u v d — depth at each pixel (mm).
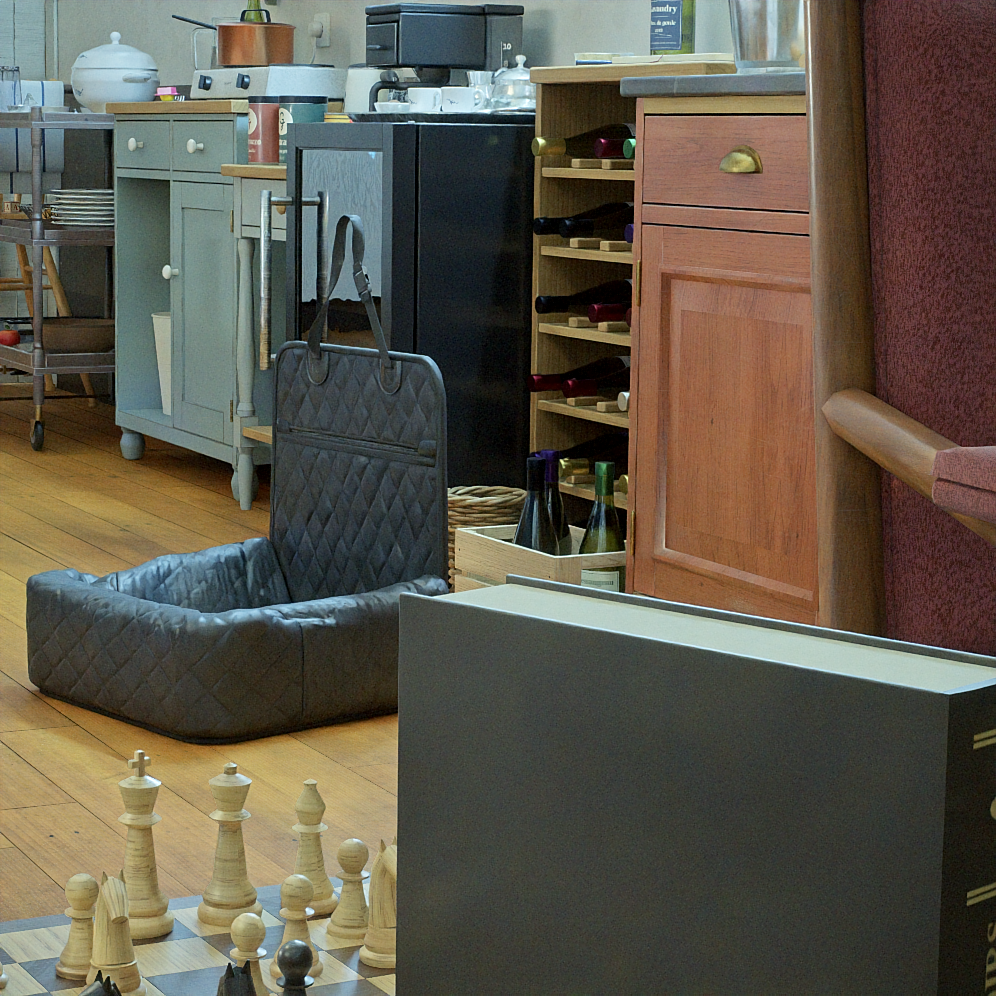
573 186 4550
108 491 5914
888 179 1525
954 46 1513
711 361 3751
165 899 1229
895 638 1531
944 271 1514
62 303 7705
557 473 4291
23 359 6666
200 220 5901
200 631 3433
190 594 3903
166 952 1197
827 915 648
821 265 1525
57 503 5710
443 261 4496
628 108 4579
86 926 1161
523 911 721
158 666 3489
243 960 1101
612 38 4932
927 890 626
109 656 3585
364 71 5502
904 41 1514
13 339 7092
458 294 4517
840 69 1519
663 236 3858
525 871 719
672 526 3882
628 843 692
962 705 620
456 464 4559
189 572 3922
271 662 3492
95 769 3328
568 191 4546
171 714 3470
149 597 3840
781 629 707
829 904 647
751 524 3674
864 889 639
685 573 3846
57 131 7431
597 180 4570
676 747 677
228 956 1192
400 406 3759
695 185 3766
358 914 1224
